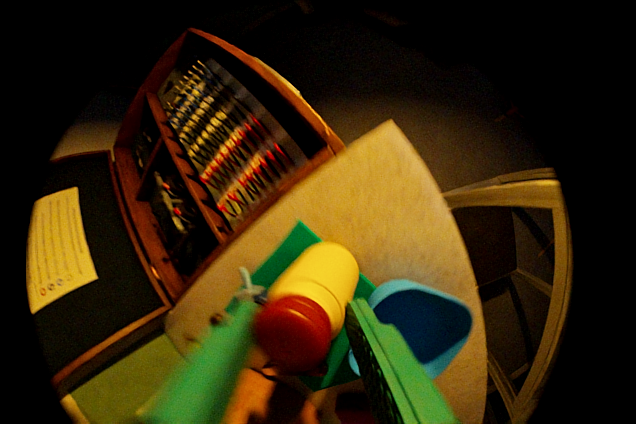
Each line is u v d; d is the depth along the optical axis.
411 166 0.115
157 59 0.451
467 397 0.154
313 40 0.592
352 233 0.151
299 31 0.567
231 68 0.193
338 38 0.543
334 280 0.096
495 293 0.762
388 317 0.154
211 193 0.273
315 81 0.739
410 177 0.119
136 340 0.297
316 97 0.782
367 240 0.148
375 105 0.702
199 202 0.259
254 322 0.074
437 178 0.733
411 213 0.128
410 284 0.108
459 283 0.128
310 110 0.146
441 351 0.125
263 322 0.071
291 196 0.158
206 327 0.275
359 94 0.703
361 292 0.164
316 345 0.065
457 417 0.169
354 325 0.072
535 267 0.568
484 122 0.473
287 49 0.668
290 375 0.220
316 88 0.757
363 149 0.124
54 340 0.105
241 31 0.584
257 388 0.233
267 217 0.173
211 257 0.254
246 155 0.231
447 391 0.164
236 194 0.257
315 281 0.087
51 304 0.121
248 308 0.081
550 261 0.474
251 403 0.206
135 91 0.497
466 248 0.598
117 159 0.300
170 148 0.246
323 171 0.141
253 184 0.253
